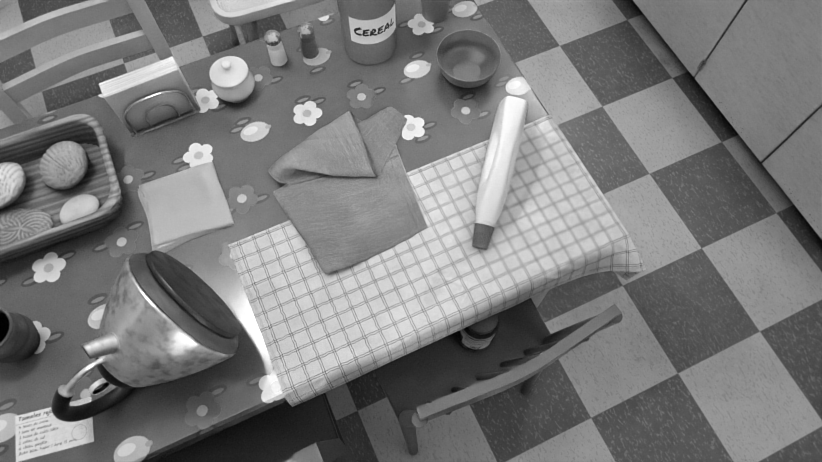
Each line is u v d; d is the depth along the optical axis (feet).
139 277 2.935
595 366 6.042
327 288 3.719
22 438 3.365
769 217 6.703
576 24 7.775
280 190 3.913
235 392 3.472
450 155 4.097
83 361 3.537
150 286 2.912
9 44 4.329
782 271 6.451
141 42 4.803
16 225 3.818
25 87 4.624
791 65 5.741
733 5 6.094
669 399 5.918
